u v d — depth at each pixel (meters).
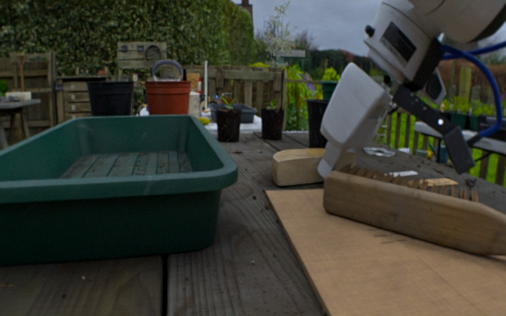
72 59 5.930
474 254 0.219
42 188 0.174
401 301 0.172
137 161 0.475
